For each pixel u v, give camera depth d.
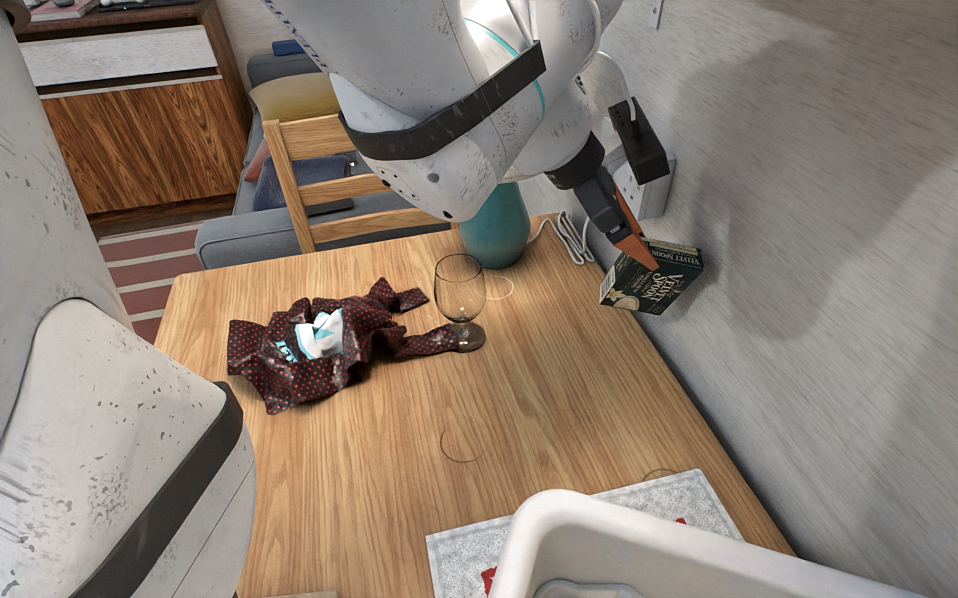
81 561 0.142
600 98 0.824
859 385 0.445
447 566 0.536
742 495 0.584
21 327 0.135
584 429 0.656
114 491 0.151
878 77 0.379
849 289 0.437
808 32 0.429
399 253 0.951
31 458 0.136
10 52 0.135
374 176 1.192
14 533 0.133
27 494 0.135
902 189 0.377
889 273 0.399
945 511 0.390
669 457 0.622
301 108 2.067
